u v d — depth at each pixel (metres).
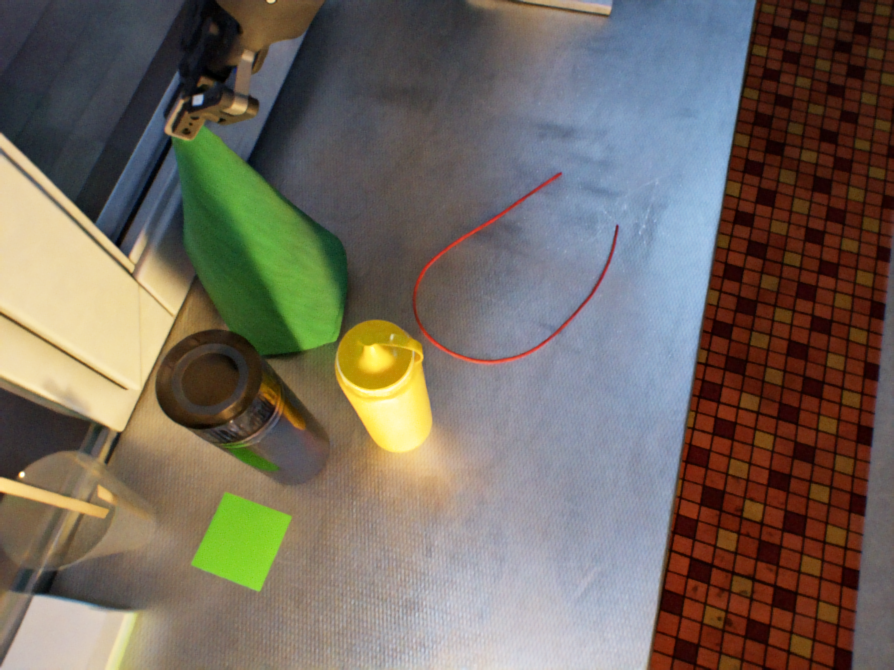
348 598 0.658
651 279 0.783
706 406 1.528
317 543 0.676
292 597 0.658
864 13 1.940
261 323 0.690
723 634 1.361
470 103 0.870
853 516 1.445
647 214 0.814
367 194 0.821
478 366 0.744
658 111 0.867
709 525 1.436
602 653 0.643
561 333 0.758
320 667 0.637
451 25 0.915
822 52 1.891
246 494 0.693
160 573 0.665
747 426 1.513
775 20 1.931
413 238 0.800
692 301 0.773
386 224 0.807
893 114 1.817
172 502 0.690
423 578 0.665
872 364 1.567
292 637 0.646
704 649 1.351
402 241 0.799
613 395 0.733
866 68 1.872
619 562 0.672
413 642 0.645
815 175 1.748
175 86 0.480
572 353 0.750
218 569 0.665
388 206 0.815
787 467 1.481
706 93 0.878
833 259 1.663
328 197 0.819
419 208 0.815
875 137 1.791
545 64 0.893
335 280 0.726
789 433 1.508
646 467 0.706
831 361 1.569
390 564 0.670
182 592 0.659
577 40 0.907
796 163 1.761
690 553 1.416
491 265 0.788
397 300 0.771
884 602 1.390
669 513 0.689
